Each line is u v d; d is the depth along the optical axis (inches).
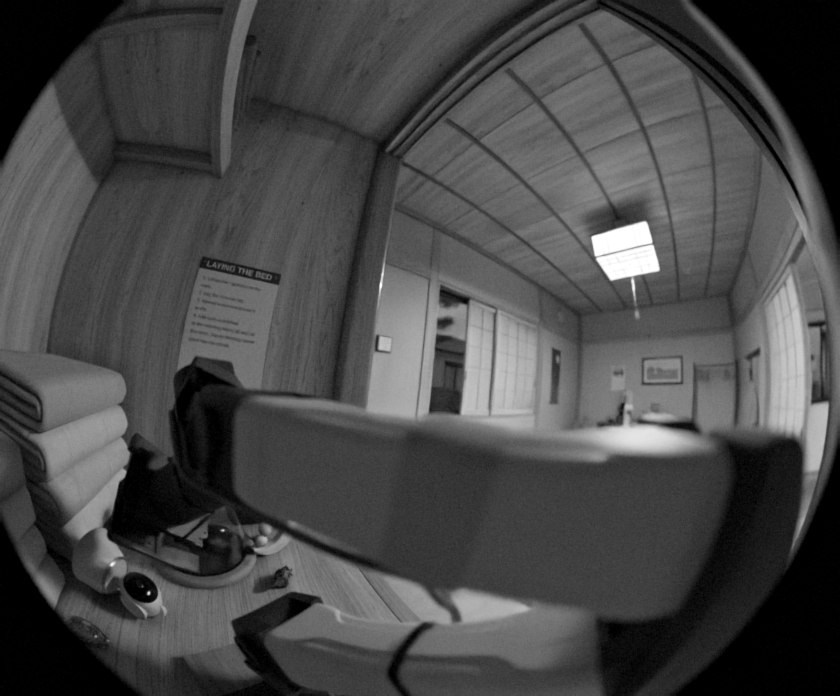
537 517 2.03
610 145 35.22
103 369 11.25
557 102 30.52
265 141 21.86
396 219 74.57
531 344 114.07
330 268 26.11
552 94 29.14
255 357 21.41
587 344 142.21
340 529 3.02
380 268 28.39
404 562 2.49
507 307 102.09
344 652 2.75
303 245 24.55
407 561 2.47
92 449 7.32
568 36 15.90
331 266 26.18
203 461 3.98
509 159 49.37
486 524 2.26
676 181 34.00
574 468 2.03
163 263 16.57
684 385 85.78
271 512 3.50
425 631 3.20
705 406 72.52
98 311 12.44
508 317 103.36
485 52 13.84
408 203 72.70
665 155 29.39
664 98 17.00
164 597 4.98
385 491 2.85
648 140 28.40
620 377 120.53
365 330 26.88
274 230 22.86
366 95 22.27
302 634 3.37
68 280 9.82
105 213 11.95
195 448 4.32
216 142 14.57
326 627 3.72
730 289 59.63
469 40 13.77
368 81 20.19
